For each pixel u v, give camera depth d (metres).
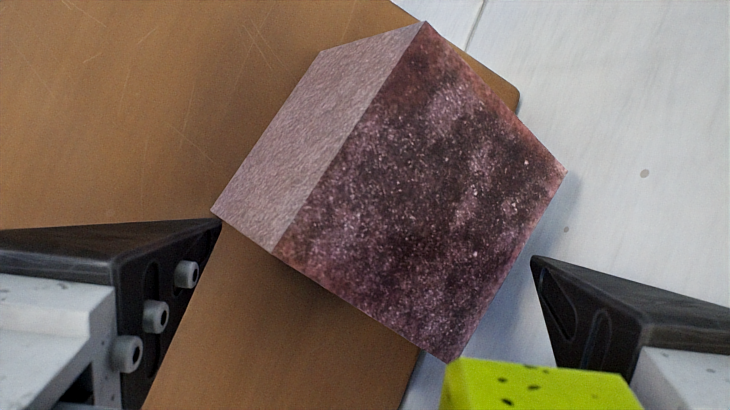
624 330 0.089
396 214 0.122
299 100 0.156
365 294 0.121
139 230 0.110
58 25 0.137
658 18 0.177
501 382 0.062
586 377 0.065
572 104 0.195
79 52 0.140
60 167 0.142
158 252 0.099
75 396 0.079
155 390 0.161
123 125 0.147
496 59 0.243
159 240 0.102
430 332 0.131
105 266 0.082
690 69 0.160
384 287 0.123
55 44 0.137
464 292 0.134
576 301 0.110
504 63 0.237
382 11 0.179
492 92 0.130
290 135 0.144
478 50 0.258
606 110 0.181
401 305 0.126
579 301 0.109
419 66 0.119
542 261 0.135
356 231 0.118
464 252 0.132
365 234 0.119
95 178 0.146
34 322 0.076
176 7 0.150
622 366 0.089
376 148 0.117
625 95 0.177
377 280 0.122
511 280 0.188
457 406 0.059
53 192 0.142
